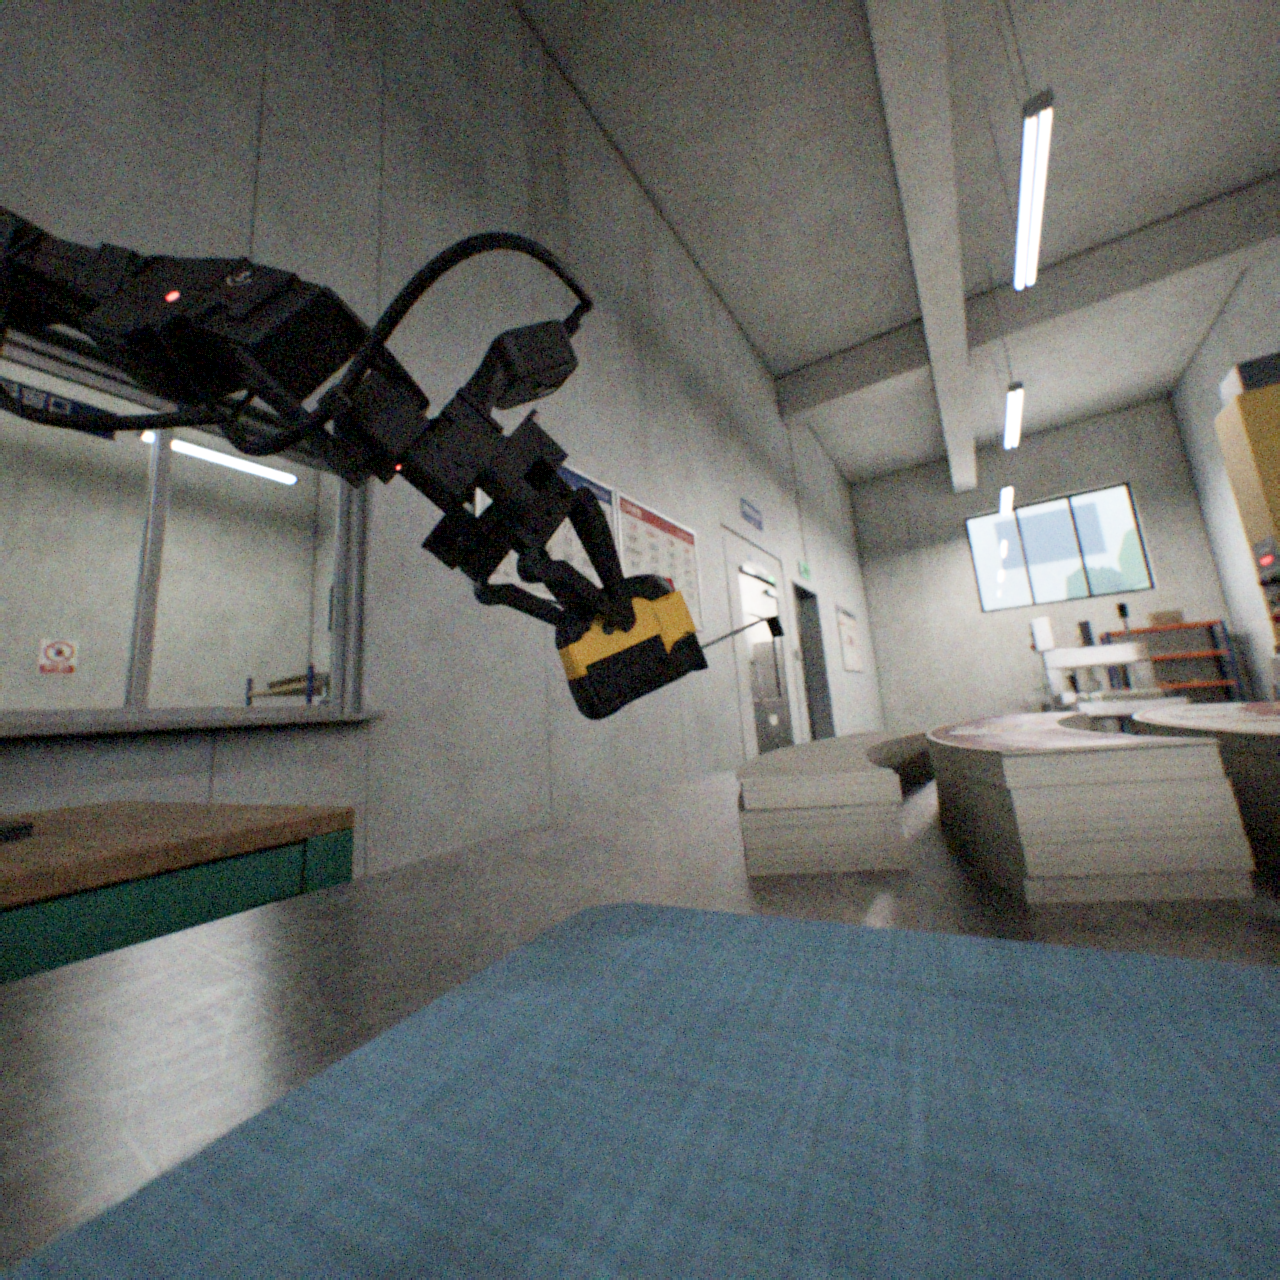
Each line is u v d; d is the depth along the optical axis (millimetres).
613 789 2493
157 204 1330
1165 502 7183
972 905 233
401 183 1995
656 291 3797
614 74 3185
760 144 3642
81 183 1212
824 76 3274
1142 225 4521
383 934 250
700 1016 158
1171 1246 85
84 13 1266
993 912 224
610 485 2885
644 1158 109
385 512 1726
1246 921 199
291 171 1639
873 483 9287
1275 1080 117
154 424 269
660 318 3782
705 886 285
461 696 1861
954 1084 123
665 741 2947
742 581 4360
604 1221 96
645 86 3257
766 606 4764
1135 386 7001
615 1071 136
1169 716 402
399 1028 164
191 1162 117
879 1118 115
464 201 2269
